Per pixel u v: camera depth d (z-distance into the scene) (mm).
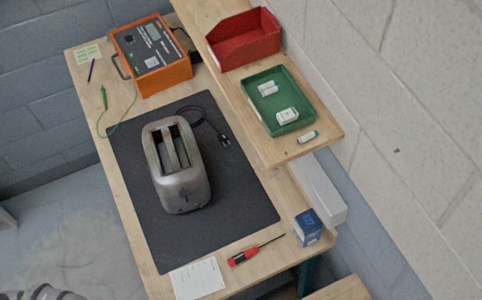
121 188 1605
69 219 2553
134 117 1765
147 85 1764
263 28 1262
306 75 1167
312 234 1395
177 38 1987
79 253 2443
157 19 1906
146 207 1557
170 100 1804
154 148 1452
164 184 1385
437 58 676
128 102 1810
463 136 690
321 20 973
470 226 763
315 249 1450
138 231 1515
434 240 892
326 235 1473
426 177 832
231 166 1625
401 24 724
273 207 1532
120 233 2492
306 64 1139
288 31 1175
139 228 1520
